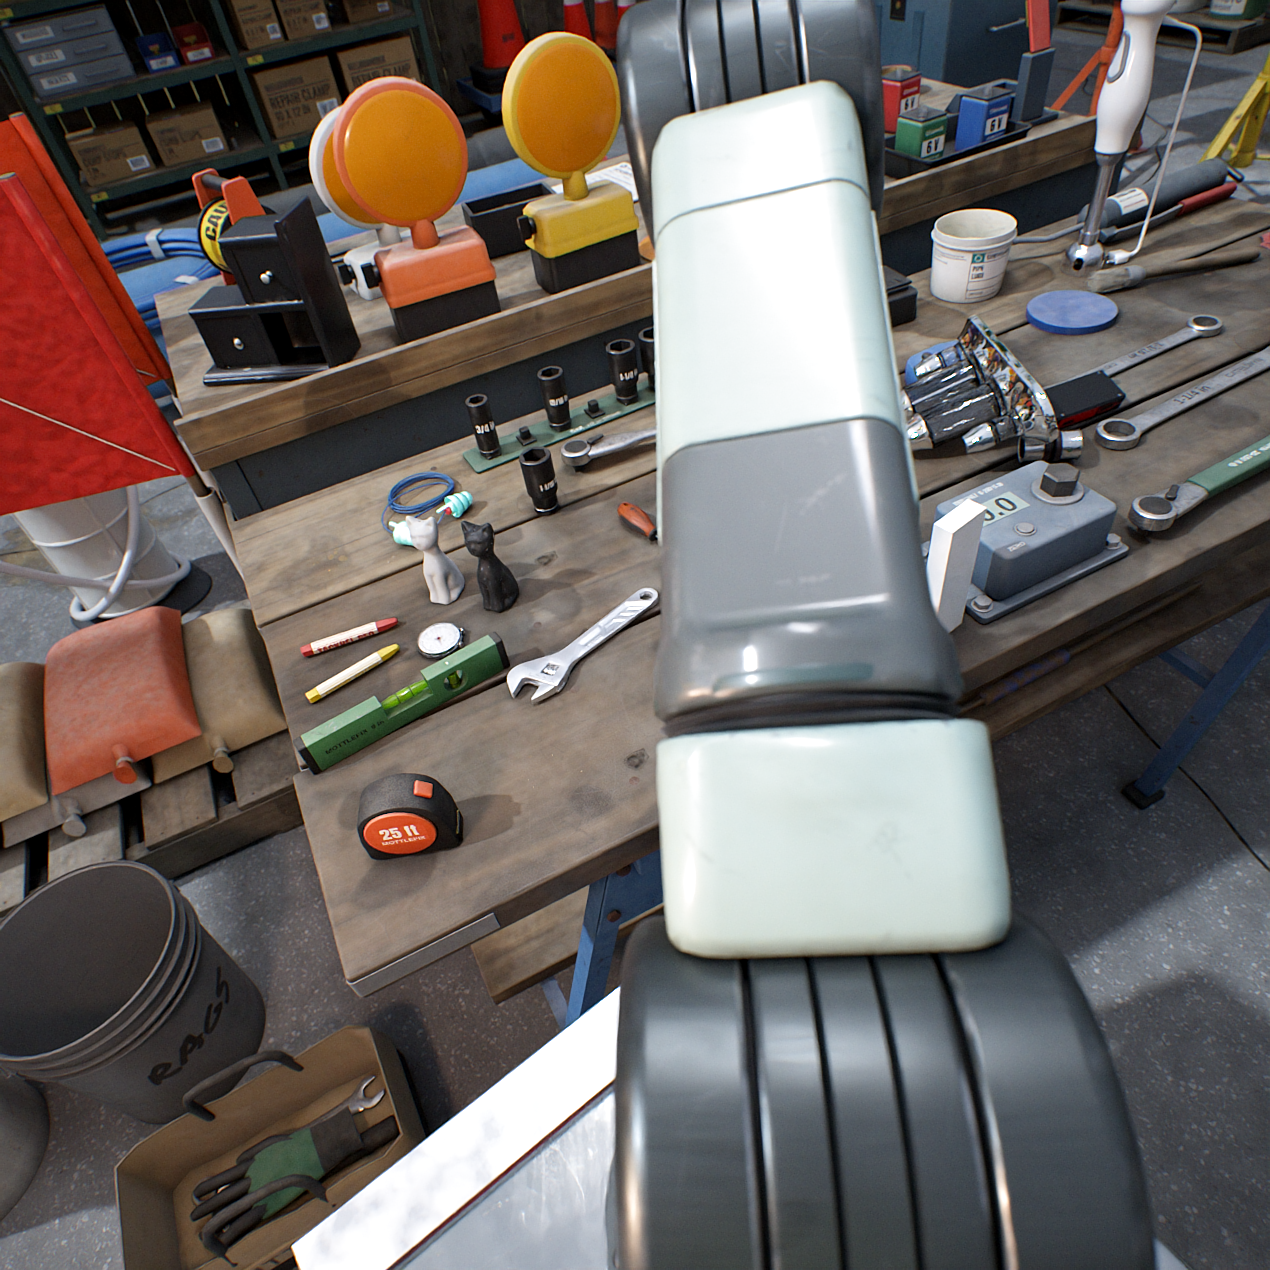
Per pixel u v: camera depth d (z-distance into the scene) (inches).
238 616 78.17
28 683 71.19
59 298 46.41
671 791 8.79
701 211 11.54
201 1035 52.68
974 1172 7.08
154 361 63.83
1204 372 45.83
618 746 33.15
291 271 48.41
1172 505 36.52
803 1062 7.67
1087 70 136.86
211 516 56.46
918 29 147.91
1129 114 47.97
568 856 30.06
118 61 164.47
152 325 112.13
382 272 50.87
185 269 128.77
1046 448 40.89
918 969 8.26
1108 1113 7.16
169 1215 51.40
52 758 64.30
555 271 55.25
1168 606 60.06
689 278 11.22
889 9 151.93
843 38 11.65
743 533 9.70
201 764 69.92
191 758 69.30
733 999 8.20
